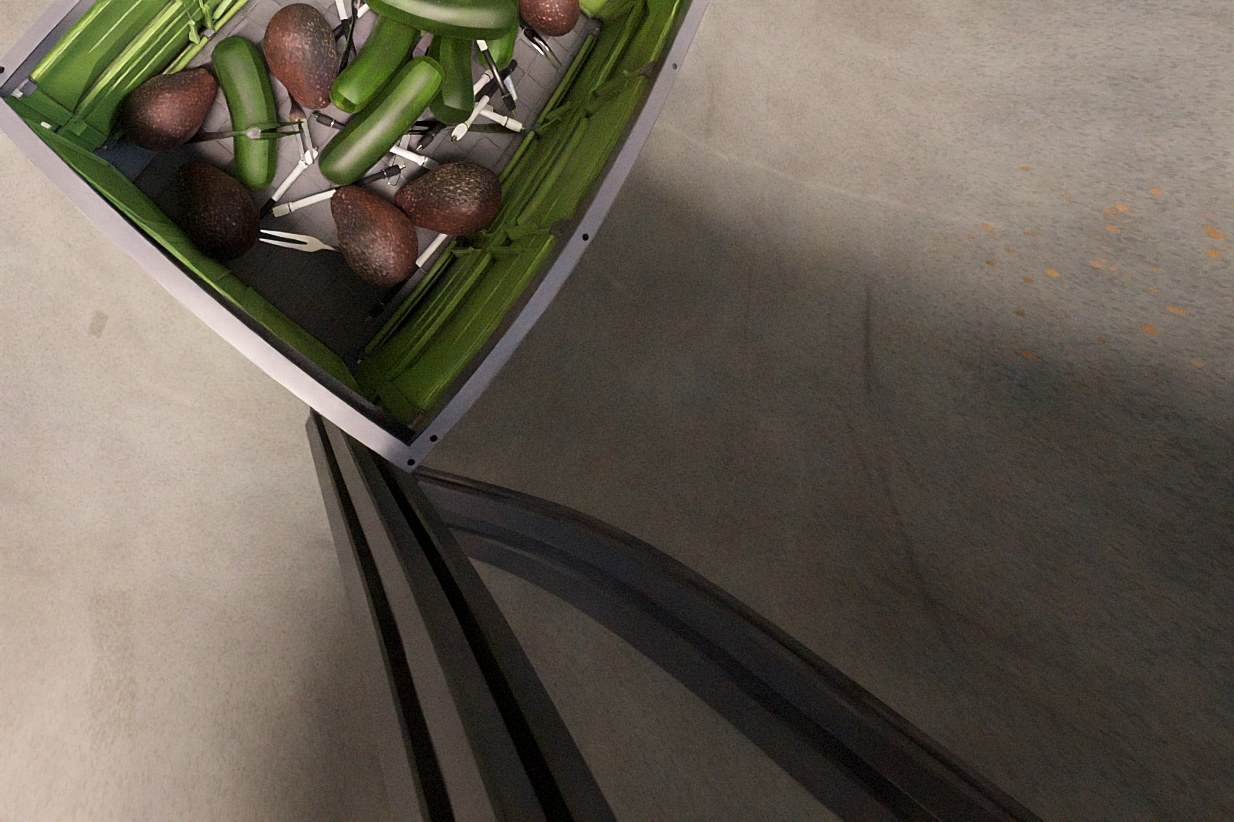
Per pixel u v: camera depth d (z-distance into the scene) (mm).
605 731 424
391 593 162
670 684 433
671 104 571
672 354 500
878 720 268
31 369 495
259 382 499
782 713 265
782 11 607
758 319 509
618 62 451
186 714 417
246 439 485
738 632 263
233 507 466
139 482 470
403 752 131
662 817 418
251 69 514
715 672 259
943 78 585
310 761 413
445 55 509
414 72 472
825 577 456
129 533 454
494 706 123
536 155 488
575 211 322
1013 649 456
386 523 203
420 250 525
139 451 479
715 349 501
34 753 413
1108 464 491
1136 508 485
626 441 478
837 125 568
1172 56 591
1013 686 451
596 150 347
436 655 129
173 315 513
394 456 268
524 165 514
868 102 576
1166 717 456
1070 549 474
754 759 428
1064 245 538
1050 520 478
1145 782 447
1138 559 476
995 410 496
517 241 400
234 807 407
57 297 514
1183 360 515
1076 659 458
